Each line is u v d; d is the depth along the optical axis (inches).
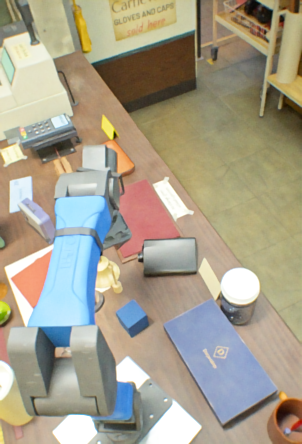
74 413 16.47
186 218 42.50
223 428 29.35
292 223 85.31
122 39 100.53
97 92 60.03
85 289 16.70
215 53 127.57
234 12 114.92
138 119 114.74
